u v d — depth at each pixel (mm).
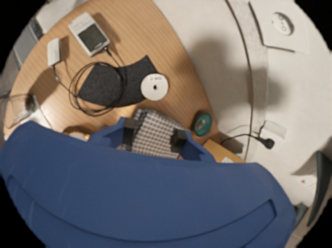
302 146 144
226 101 356
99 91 213
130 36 193
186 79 331
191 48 273
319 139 72
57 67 125
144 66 247
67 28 89
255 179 52
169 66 283
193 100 383
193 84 354
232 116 392
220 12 115
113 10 130
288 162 231
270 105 203
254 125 281
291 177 234
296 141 165
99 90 212
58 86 146
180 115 377
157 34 222
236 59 196
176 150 93
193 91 367
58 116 168
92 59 172
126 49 205
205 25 170
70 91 161
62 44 106
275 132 207
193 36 226
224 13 112
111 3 112
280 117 191
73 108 189
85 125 221
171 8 168
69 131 198
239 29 124
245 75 211
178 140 87
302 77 76
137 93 268
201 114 409
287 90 130
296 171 194
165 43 246
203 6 122
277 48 90
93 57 171
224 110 408
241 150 534
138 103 281
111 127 67
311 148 107
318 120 69
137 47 216
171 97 329
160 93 287
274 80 148
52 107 151
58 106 162
